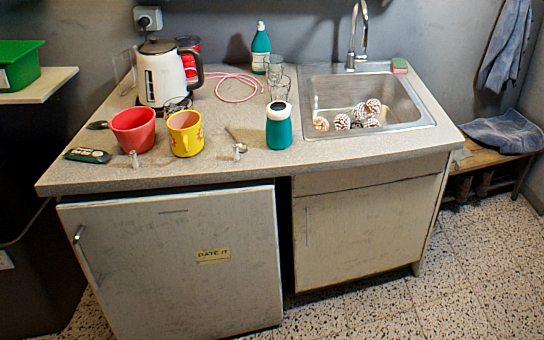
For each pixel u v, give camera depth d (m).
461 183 1.588
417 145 0.972
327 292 1.198
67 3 0.978
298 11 1.302
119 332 0.794
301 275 1.040
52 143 1.090
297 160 0.837
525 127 1.766
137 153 0.737
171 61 0.894
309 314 1.106
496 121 1.868
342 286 1.231
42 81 0.927
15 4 0.916
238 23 1.228
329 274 1.091
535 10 1.775
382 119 1.335
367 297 1.202
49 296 0.831
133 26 1.084
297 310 1.112
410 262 1.245
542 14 1.807
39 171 1.042
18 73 0.848
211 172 0.740
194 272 0.817
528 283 1.320
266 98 1.084
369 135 0.988
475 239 1.532
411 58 1.574
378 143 0.958
